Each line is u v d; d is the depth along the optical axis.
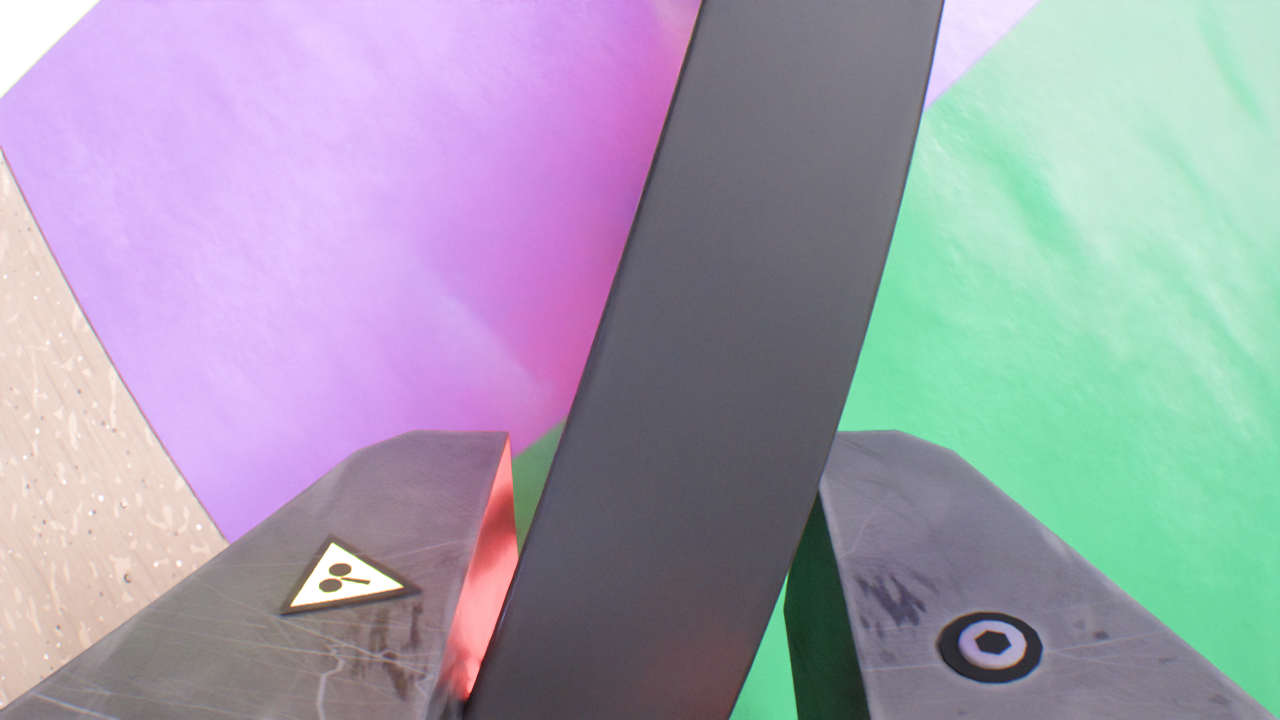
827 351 0.073
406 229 0.146
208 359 0.145
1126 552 0.119
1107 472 0.122
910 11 0.078
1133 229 0.130
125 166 0.155
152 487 0.142
